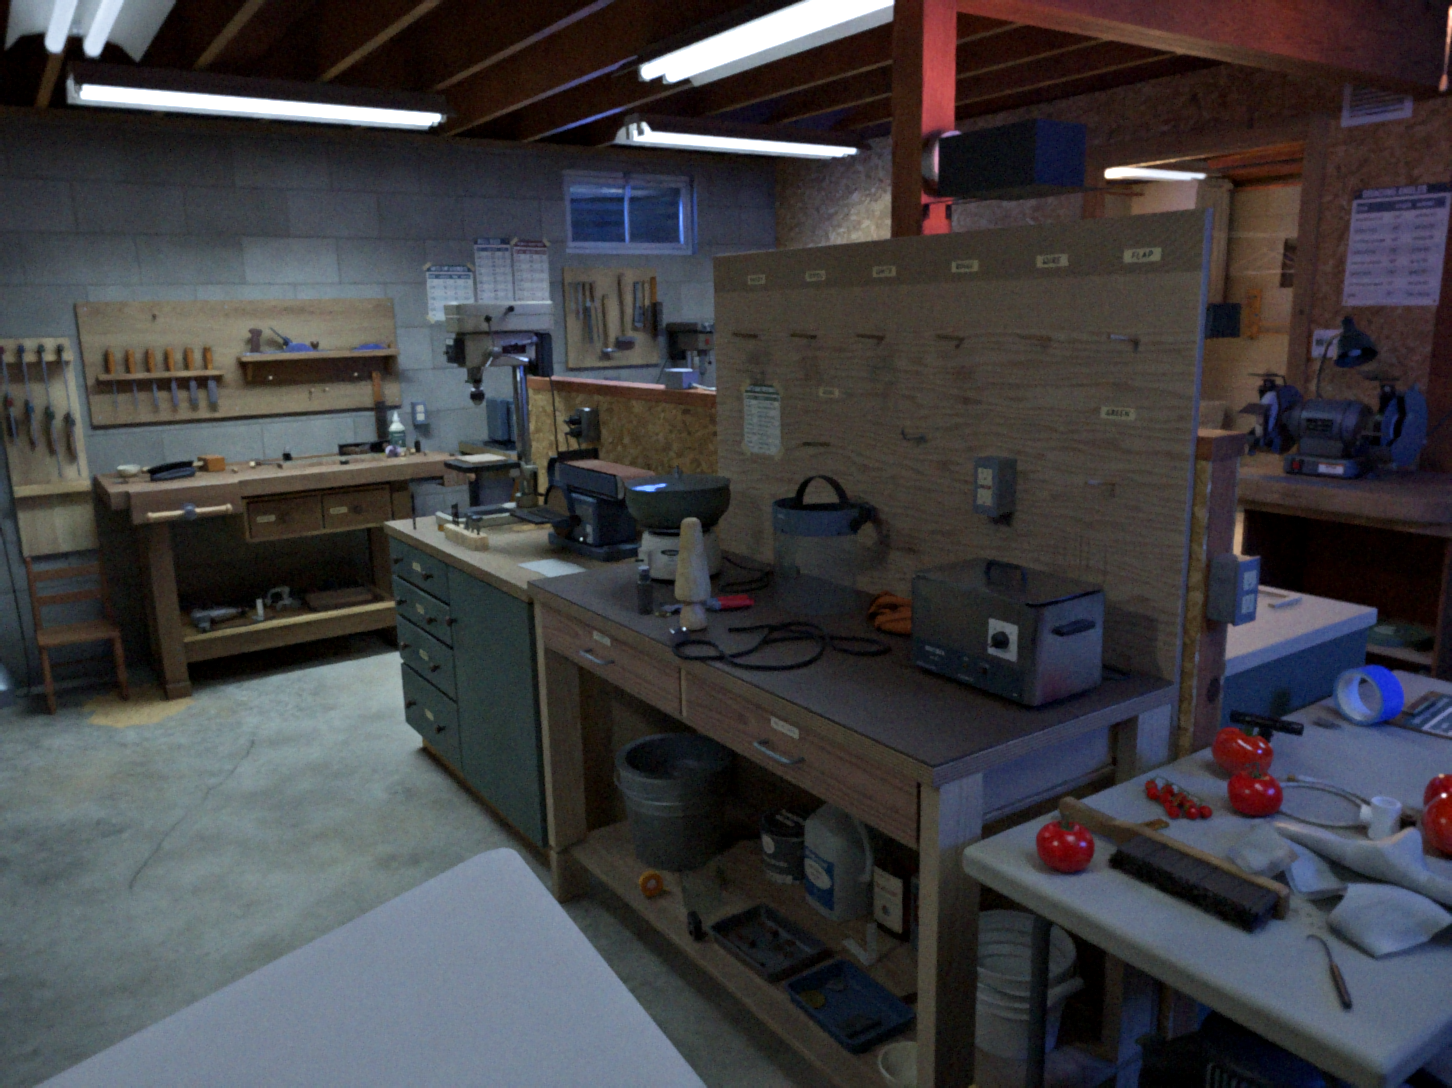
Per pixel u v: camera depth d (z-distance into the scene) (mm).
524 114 5245
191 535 4765
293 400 4897
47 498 4420
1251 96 3888
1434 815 1413
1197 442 1735
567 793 2715
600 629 2306
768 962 2222
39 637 4189
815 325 2452
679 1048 2201
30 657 4493
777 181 6174
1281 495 3372
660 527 2544
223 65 4616
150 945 2611
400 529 3484
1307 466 3478
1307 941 1242
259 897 2817
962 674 1784
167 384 4602
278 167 4726
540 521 3014
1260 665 1922
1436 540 3454
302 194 4798
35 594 4281
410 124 4303
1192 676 1802
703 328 5657
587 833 2801
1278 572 3731
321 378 4950
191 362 4604
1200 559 1761
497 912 588
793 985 2110
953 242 2079
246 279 4725
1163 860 1365
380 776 3544
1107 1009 1906
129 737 3931
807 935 2268
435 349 5243
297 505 4483
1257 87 3867
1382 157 3562
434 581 3277
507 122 5373
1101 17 2355
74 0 2530
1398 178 3531
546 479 3811
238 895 2829
